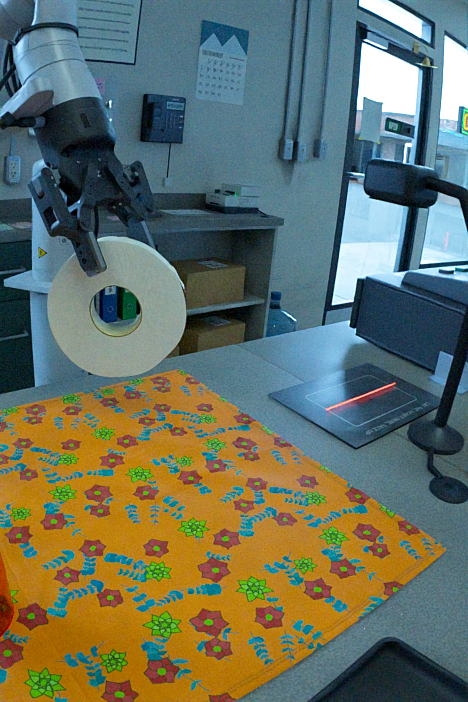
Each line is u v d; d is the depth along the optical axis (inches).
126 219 20.07
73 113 16.86
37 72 16.64
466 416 23.91
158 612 12.24
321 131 105.02
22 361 69.77
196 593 13.00
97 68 72.18
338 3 94.96
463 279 27.24
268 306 97.46
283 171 104.01
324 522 16.19
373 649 10.77
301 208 111.08
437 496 17.67
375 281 30.60
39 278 32.71
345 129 110.62
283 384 25.66
